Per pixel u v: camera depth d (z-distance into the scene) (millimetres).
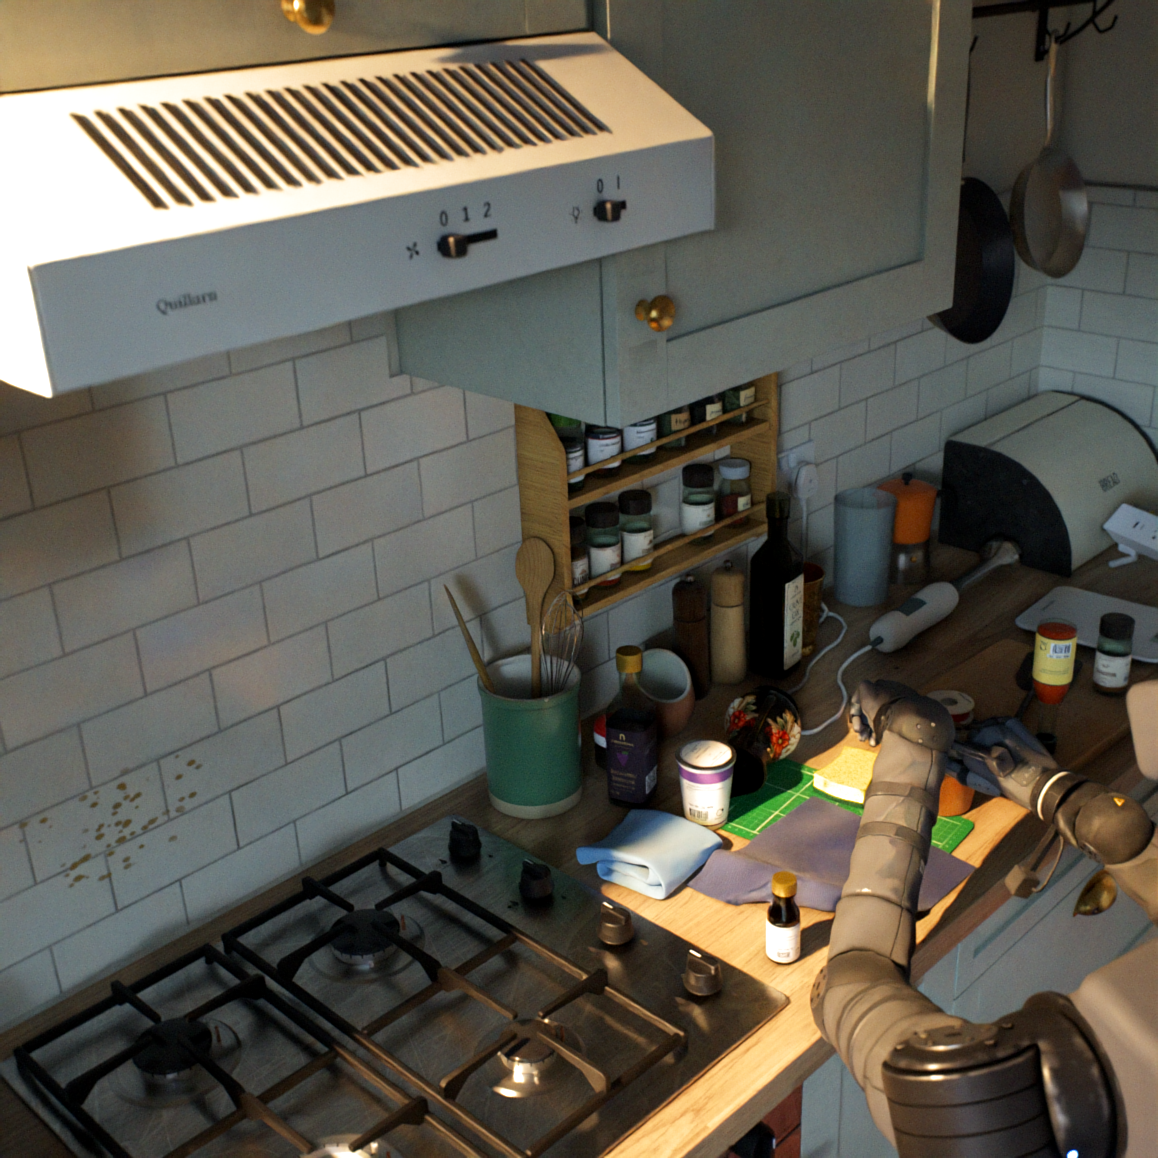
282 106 992
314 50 1056
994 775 1563
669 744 1921
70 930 1492
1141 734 1000
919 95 1629
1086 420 2523
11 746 1389
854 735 1923
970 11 1643
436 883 1603
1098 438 2487
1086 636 2117
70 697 1421
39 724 1405
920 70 1618
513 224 1049
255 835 1636
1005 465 2358
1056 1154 981
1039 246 2386
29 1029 1463
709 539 2019
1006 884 1492
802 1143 1531
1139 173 2454
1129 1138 974
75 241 829
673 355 1432
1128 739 1886
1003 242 2260
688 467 1980
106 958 1534
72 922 1492
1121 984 992
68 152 882
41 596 1370
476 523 1754
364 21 1079
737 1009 1439
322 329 1519
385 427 1614
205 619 1510
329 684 1655
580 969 1469
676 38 1330
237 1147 1301
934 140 1660
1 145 865
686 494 2032
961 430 2540
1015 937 1806
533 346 1450
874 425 2334
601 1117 1316
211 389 1443
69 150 884
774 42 1429
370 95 1043
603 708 2016
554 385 1447
